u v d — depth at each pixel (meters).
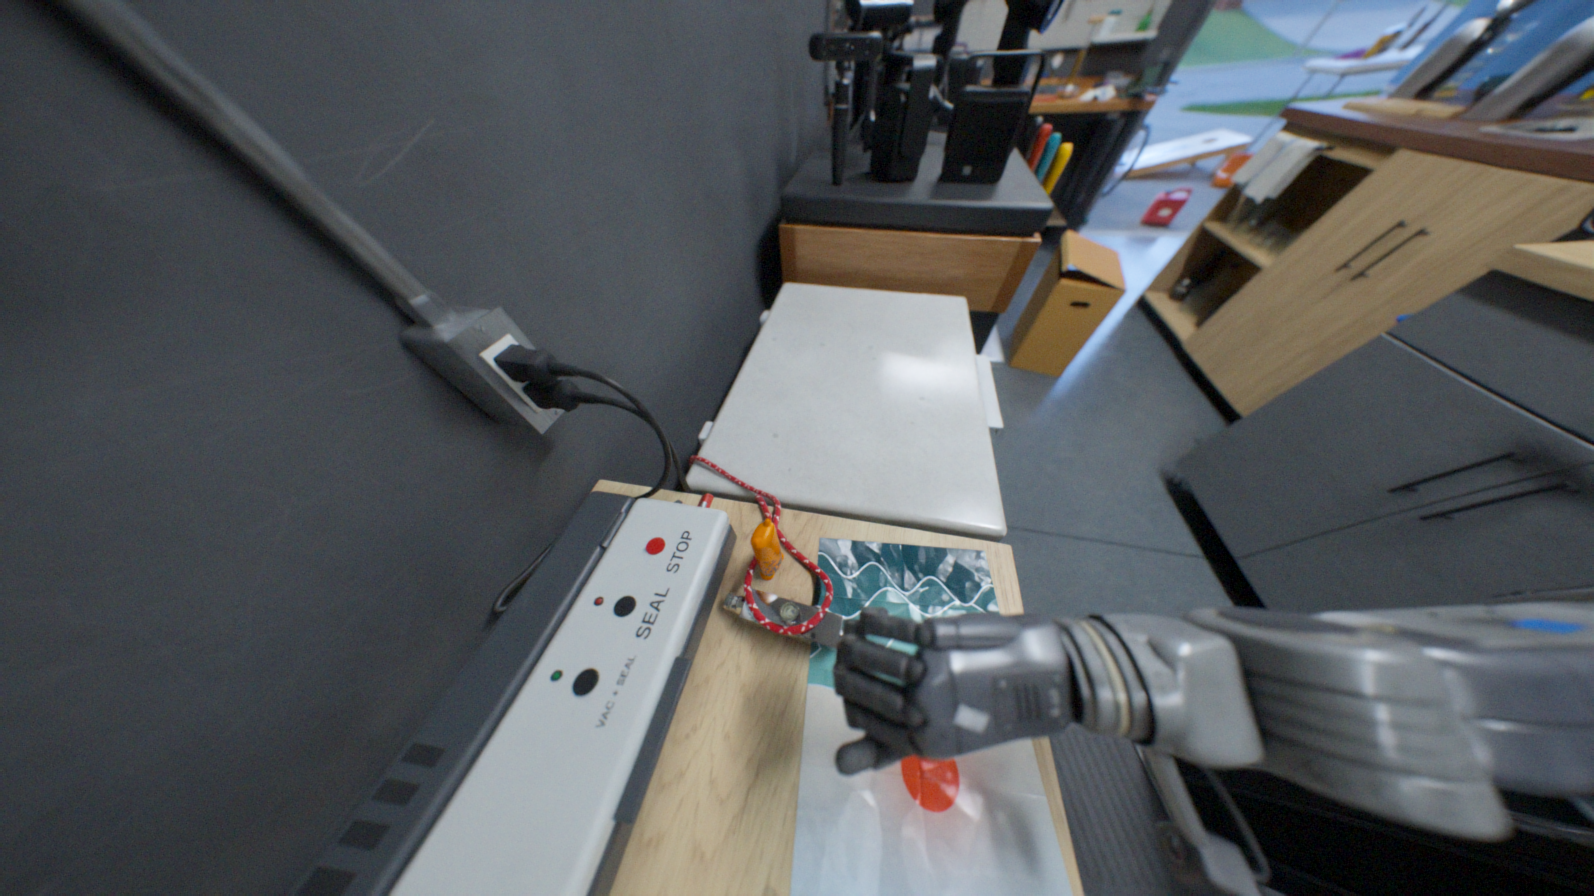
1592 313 0.780
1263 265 1.750
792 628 0.321
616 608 0.295
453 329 0.273
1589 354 0.773
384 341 0.264
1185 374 2.019
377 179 0.253
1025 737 0.187
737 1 0.704
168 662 0.210
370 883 0.212
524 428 0.376
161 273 0.192
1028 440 1.714
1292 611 1.077
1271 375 1.605
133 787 0.211
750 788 0.286
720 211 0.741
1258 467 1.207
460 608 0.342
